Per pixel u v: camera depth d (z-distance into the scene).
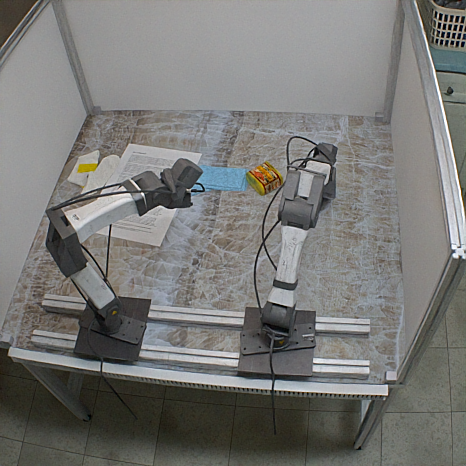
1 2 3.167
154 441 2.087
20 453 2.050
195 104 2.082
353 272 1.612
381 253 1.647
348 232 1.703
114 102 2.109
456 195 0.989
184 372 1.451
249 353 1.413
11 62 1.506
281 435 2.080
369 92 1.937
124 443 2.083
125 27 1.811
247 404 2.172
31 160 1.709
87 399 2.209
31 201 1.730
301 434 2.077
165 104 2.096
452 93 2.154
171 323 1.530
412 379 2.184
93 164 1.954
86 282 1.272
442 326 2.325
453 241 0.926
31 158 1.708
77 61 1.935
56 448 2.068
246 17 1.740
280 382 1.419
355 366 1.394
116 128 2.073
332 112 2.038
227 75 1.952
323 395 1.412
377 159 1.889
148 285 1.626
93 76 2.006
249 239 1.709
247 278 1.622
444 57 2.076
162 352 1.452
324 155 1.553
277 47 1.828
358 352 1.453
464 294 2.415
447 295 1.003
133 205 1.207
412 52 1.506
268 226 1.736
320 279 1.605
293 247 1.300
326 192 1.669
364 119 2.020
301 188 1.327
